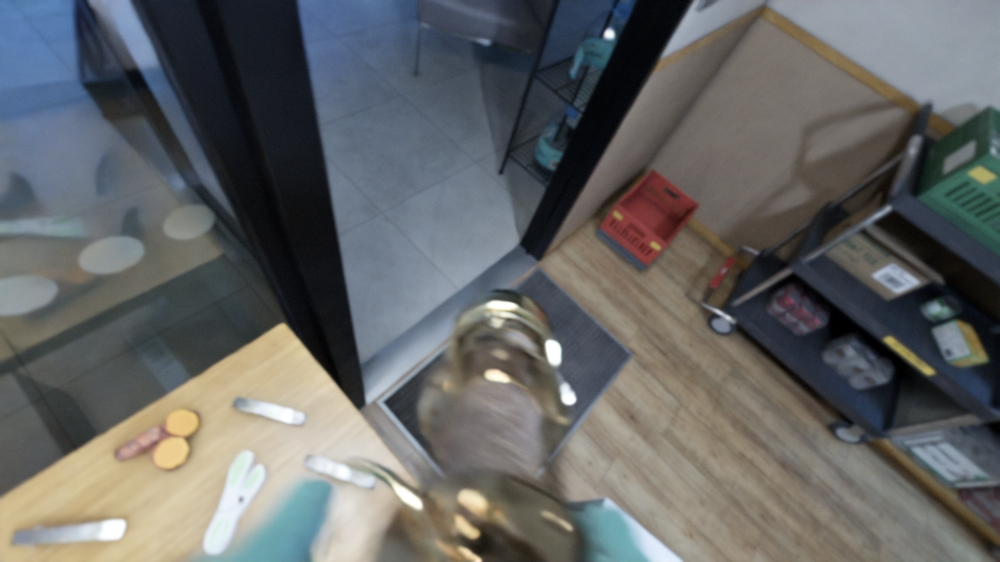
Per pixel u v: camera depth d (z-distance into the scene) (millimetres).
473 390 181
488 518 103
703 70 1538
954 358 1347
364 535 472
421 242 1741
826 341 1773
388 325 1511
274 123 363
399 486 100
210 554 78
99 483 437
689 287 2004
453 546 101
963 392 1296
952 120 1361
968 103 1317
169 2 276
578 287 1829
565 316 1726
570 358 1628
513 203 1997
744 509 1491
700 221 2174
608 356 1677
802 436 1719
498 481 102
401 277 1629
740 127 1800
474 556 100
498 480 101
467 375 189
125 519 427
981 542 1672
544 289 1771
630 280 1930
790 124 1669
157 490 446
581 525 103
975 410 1300
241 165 405
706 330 1888
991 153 1016
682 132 1984
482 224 1878
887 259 1387
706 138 1923
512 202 1999
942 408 1534
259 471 469
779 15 1507
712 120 1862
